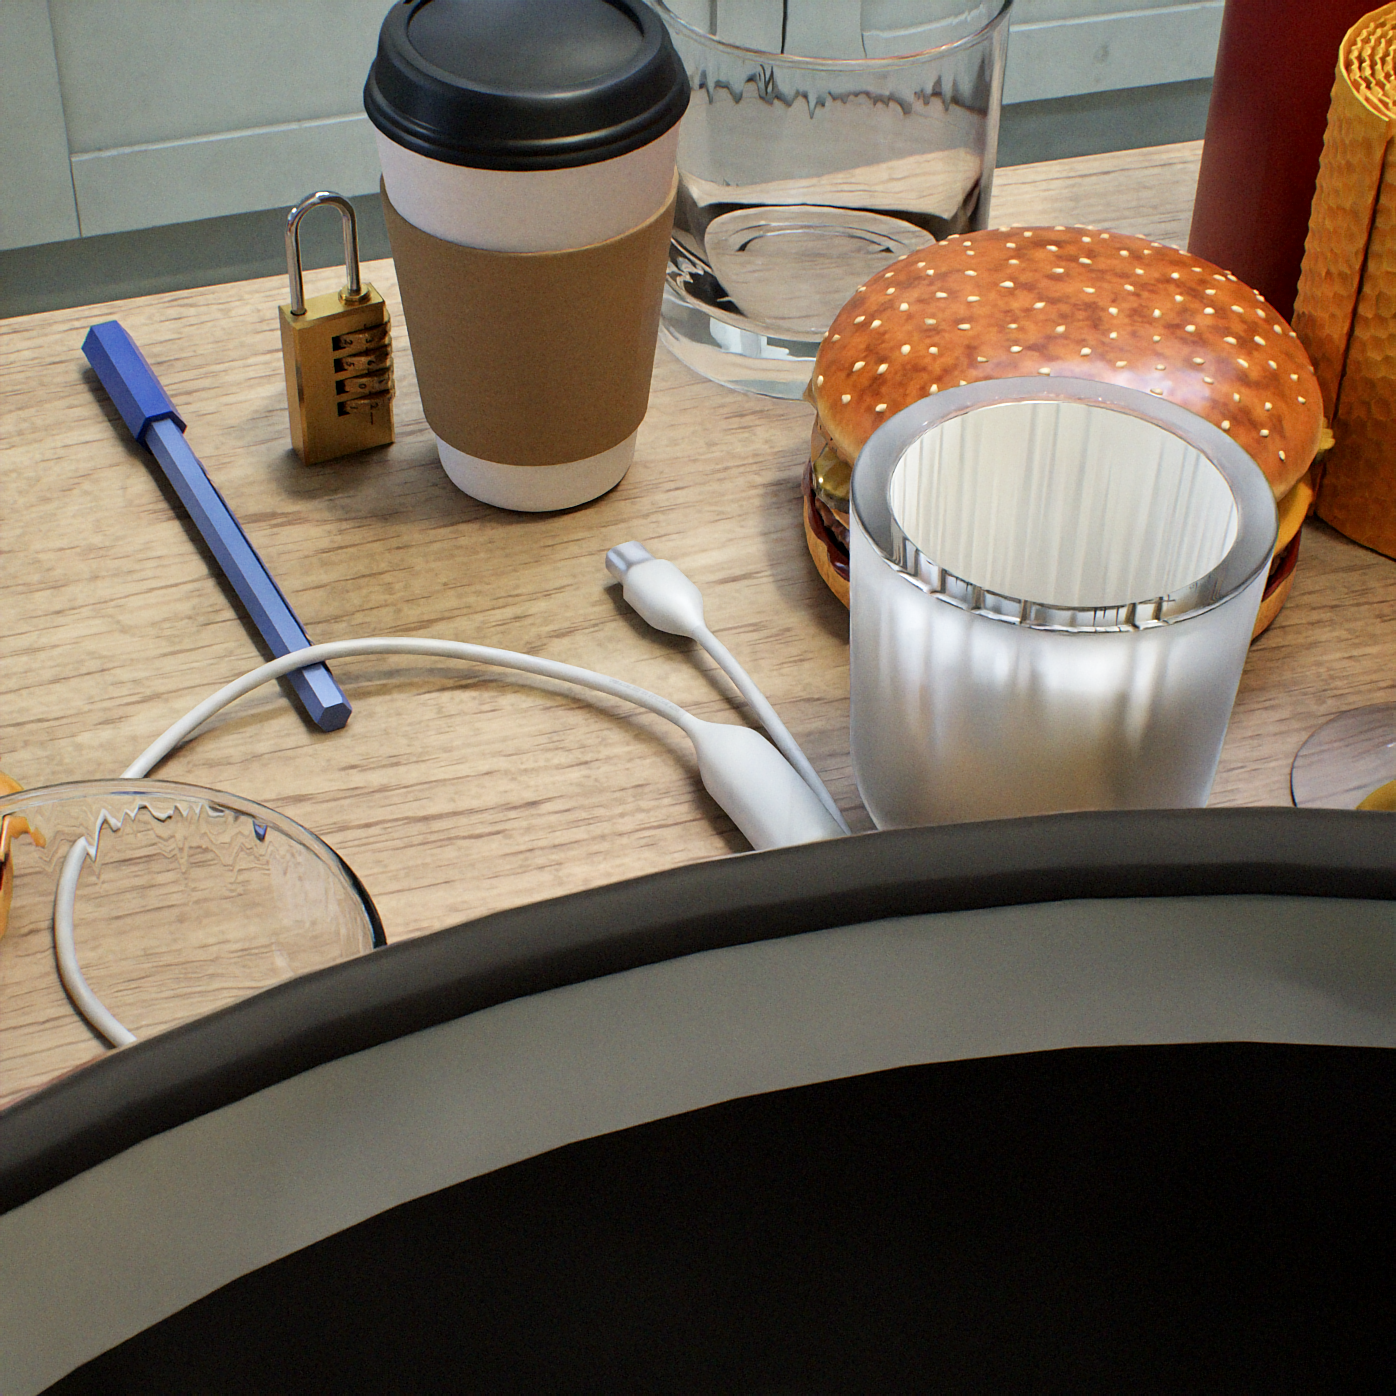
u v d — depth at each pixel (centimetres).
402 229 54.4
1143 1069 25.9
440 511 59.0
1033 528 50.8
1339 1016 25.8
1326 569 58.0
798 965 25.5
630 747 53.2
